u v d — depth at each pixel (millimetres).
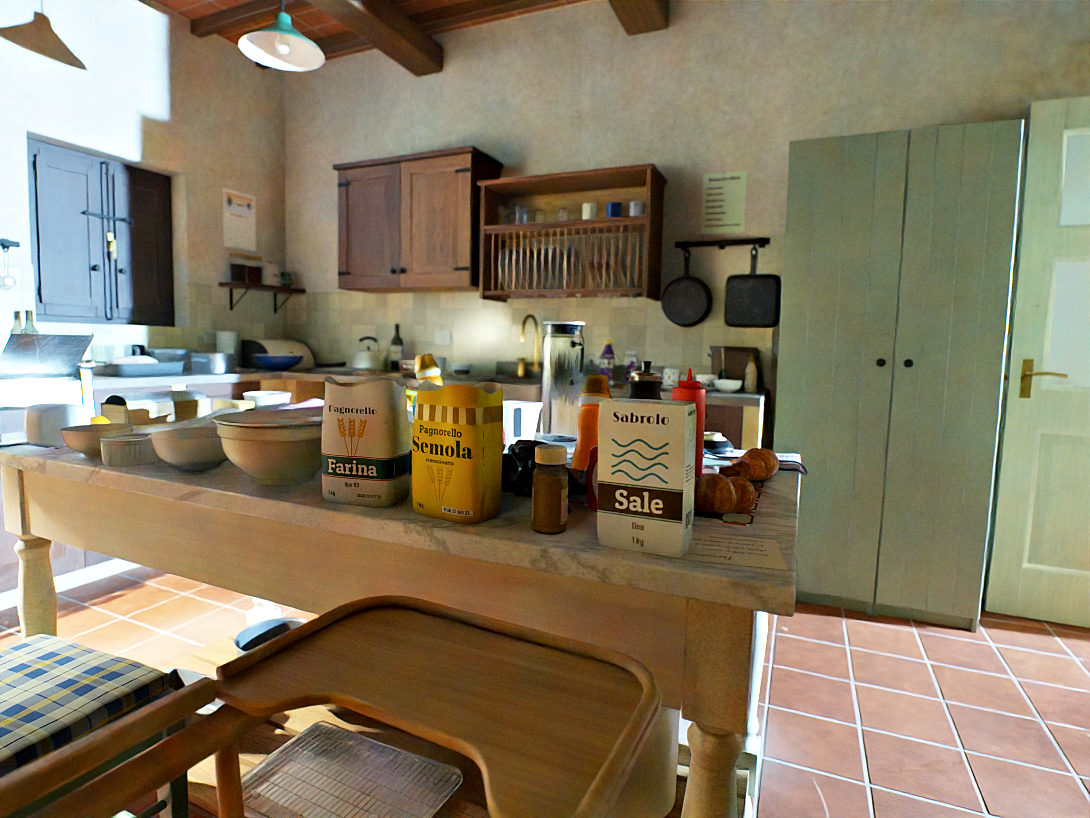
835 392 2414
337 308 3994
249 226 3863
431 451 750
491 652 613
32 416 1123
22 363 1202
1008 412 2386
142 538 1068
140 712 479
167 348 3364
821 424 2444
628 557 636
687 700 670
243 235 3825
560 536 701
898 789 1451
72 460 1056
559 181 3042
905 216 2267
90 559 2537
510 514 788
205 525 994
